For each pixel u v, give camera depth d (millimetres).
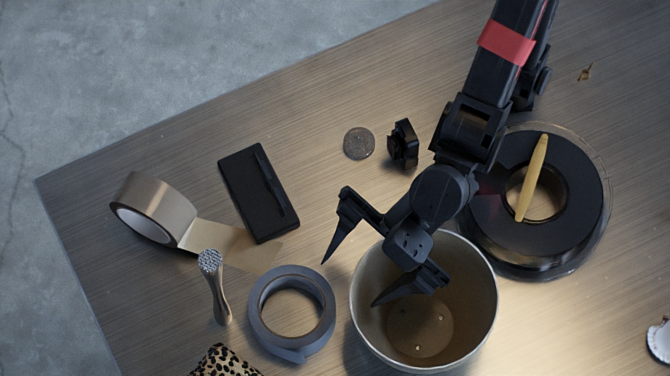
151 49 3214
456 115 1927
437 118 2227
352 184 2195
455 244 2065
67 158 3139
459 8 2281
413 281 2003
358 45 2262
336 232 2003
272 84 2242
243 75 3196
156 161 2205
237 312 2138
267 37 3223
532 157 2137
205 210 2183
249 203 2167
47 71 3199
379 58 2255
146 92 3184
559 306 2142
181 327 2131
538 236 2106
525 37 1879
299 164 2204
